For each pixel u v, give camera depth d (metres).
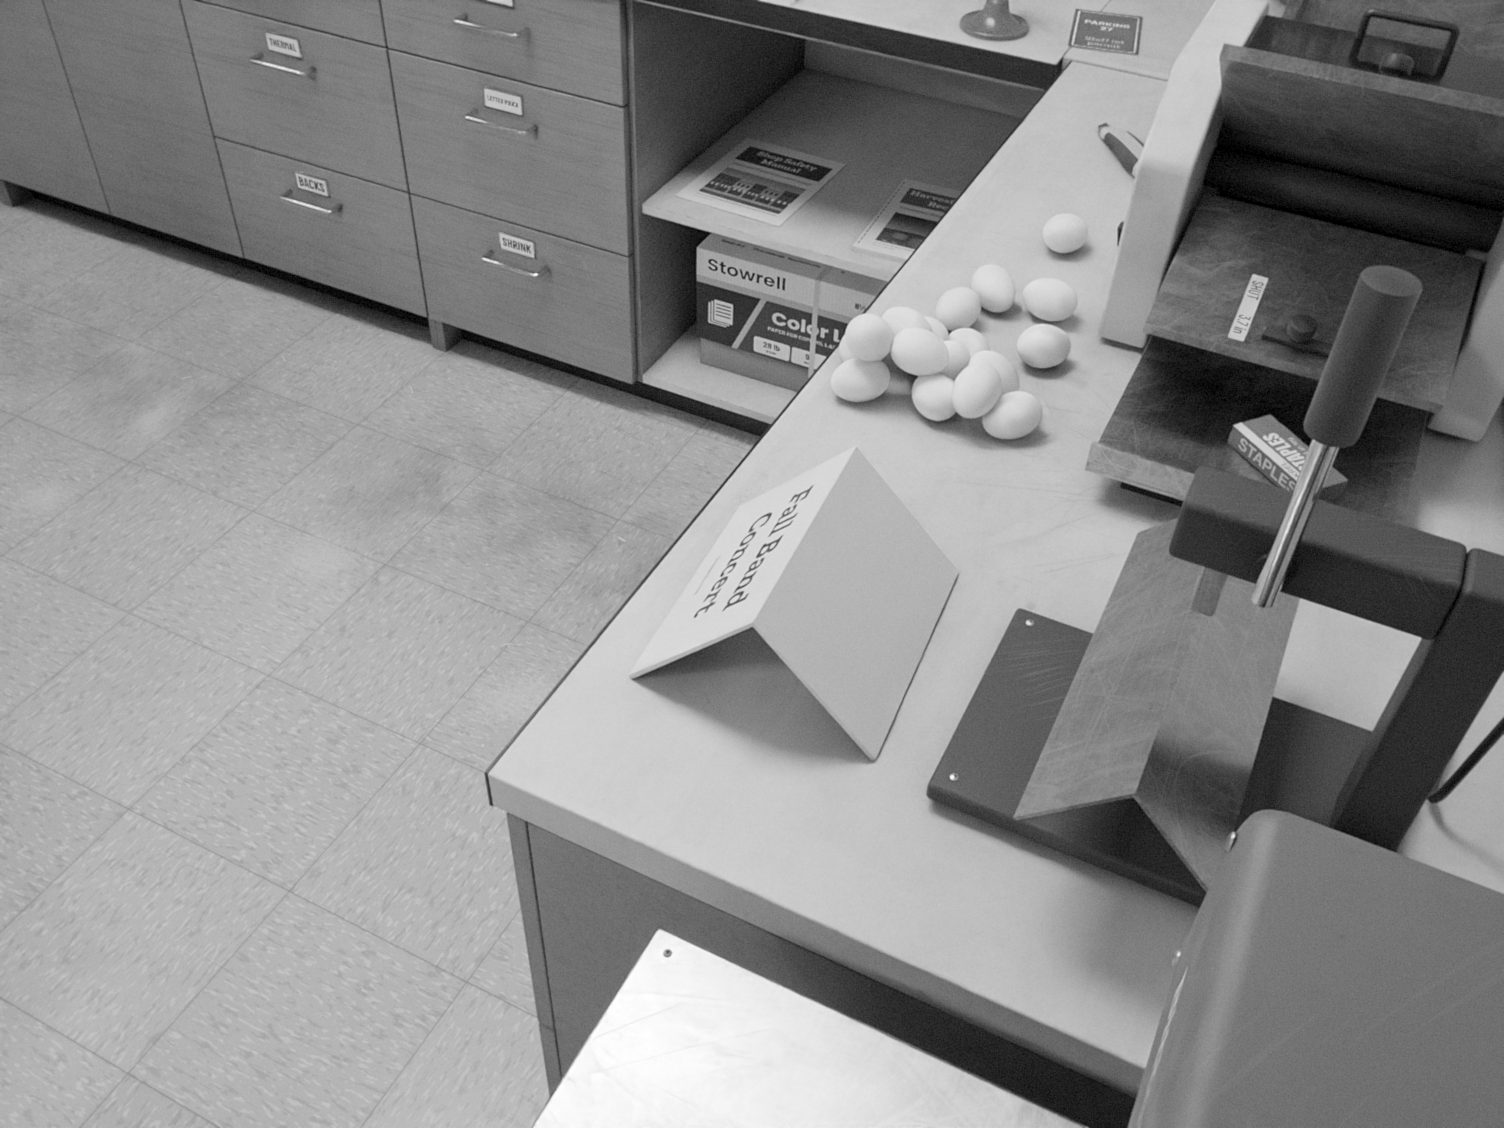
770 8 2.042
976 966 0.848
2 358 2.841
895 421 1.267
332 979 1.810
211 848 1.957
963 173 2.560
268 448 2.644
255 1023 1.760
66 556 2.401
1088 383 1.322
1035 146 1.704
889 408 1.282
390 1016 1.773
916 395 1.256
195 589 2.349
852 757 0.969
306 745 2.102
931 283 1.452
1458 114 1.039
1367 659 1.056
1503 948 0.366
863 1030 0.793
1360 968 0.360
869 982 0.884
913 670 1.028
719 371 2.694
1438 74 1.404
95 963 1.817
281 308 3.013
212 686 2.186
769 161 2.570
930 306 1.418
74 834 1.968
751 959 0.937
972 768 0.937
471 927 1.874
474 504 2.538
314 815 2.005
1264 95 1.149
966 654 1.048
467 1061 1.730
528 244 2.572
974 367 1.226
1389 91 1.037
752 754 0.968
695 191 2.473
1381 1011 0.351
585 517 2.519
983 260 1.491
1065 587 1.107
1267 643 0.923
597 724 0.985
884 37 1.987
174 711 2.145
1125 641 0.907
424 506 2.529
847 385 1.265
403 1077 1.712
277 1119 1.668
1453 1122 0.329
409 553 2.433
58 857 1.938
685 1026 0.791
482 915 1.889
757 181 2.509
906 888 0.889
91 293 3.036
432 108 2.480
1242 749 0.859
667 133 2.439
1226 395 1.255
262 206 2.857
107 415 2.707
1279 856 0.386
